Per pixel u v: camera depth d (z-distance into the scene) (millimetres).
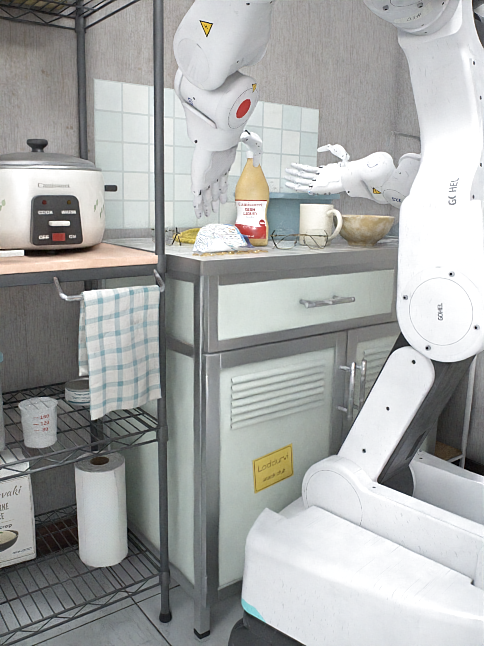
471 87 832
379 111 1991
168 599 1302
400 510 973
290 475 1310
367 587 873
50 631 1268
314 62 1788
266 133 1730
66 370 1496
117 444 1519
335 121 1881
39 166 1053
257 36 690
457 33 804
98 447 1590
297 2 1710
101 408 1064
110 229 1498
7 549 1271
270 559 965
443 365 933
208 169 892
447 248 854
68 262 1031
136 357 1087
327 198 1535
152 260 1128
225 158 907
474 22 839
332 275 1268
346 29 1839
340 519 1044
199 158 876
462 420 1966
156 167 1101
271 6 654
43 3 1230
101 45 1397
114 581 1442
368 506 1018
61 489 1547
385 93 1993
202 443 1156
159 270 1137
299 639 939
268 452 1258
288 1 1691
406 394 975
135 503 1469
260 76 1681
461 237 837
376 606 861
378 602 860
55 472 1528
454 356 870
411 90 1980
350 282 1306
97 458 1312
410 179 1194
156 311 1102
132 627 1288
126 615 1325
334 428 1361
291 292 1207
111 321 1044
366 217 1367
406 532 970
